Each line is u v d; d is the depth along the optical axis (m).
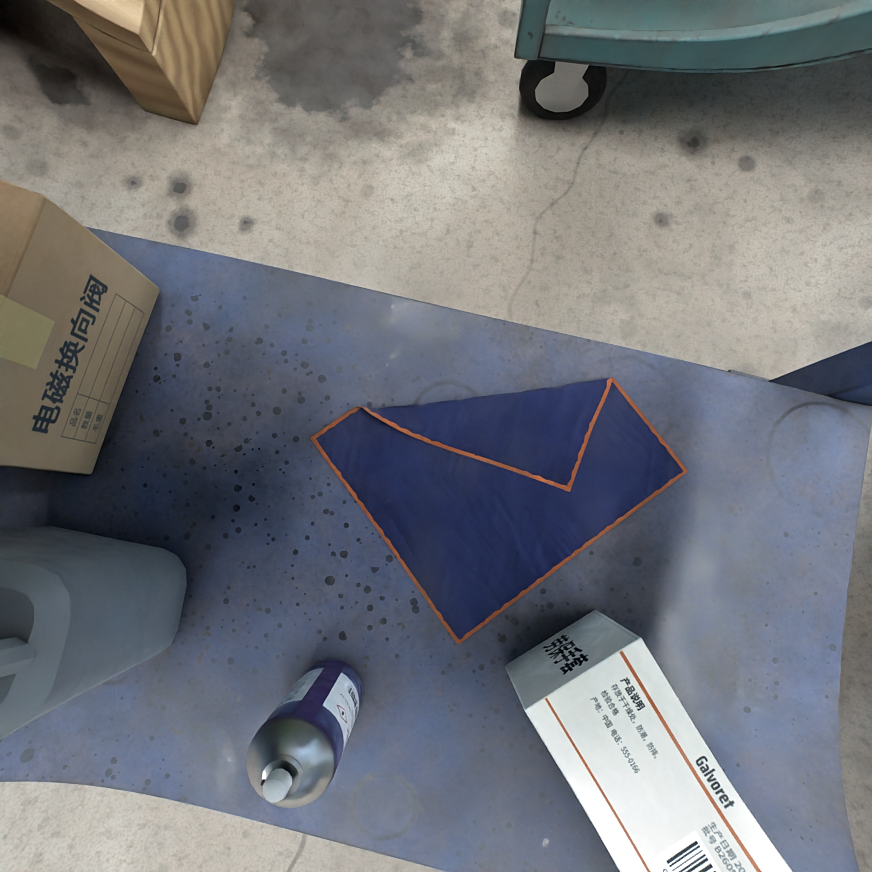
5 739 0.526
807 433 0.561
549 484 0.554
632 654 0.418
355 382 0.570
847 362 0.552
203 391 0.569
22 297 0.410
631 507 0.551
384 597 0.541
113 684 0.531
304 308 0.580
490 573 0.543
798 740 0.523
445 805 0.516
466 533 0.548
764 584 0.542
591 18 0.656
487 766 0.521
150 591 0.461
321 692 0.438
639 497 0.552
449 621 0.537
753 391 0.567
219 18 0.810
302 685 0.454
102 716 0.527
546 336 0.576
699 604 0.539
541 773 0.519
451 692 0.530
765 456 0.558
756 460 0.558
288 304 0.581
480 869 0.508
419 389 0.569
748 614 0.538
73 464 0.522
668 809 0.404
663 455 0.558
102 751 0.523
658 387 0.568
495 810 0.515
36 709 0.347
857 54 0.646
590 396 0.557
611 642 0.441
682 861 0.400
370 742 0.524
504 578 0.542
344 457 0.559
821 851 0.513
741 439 0.561
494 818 0.514
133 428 0.564
